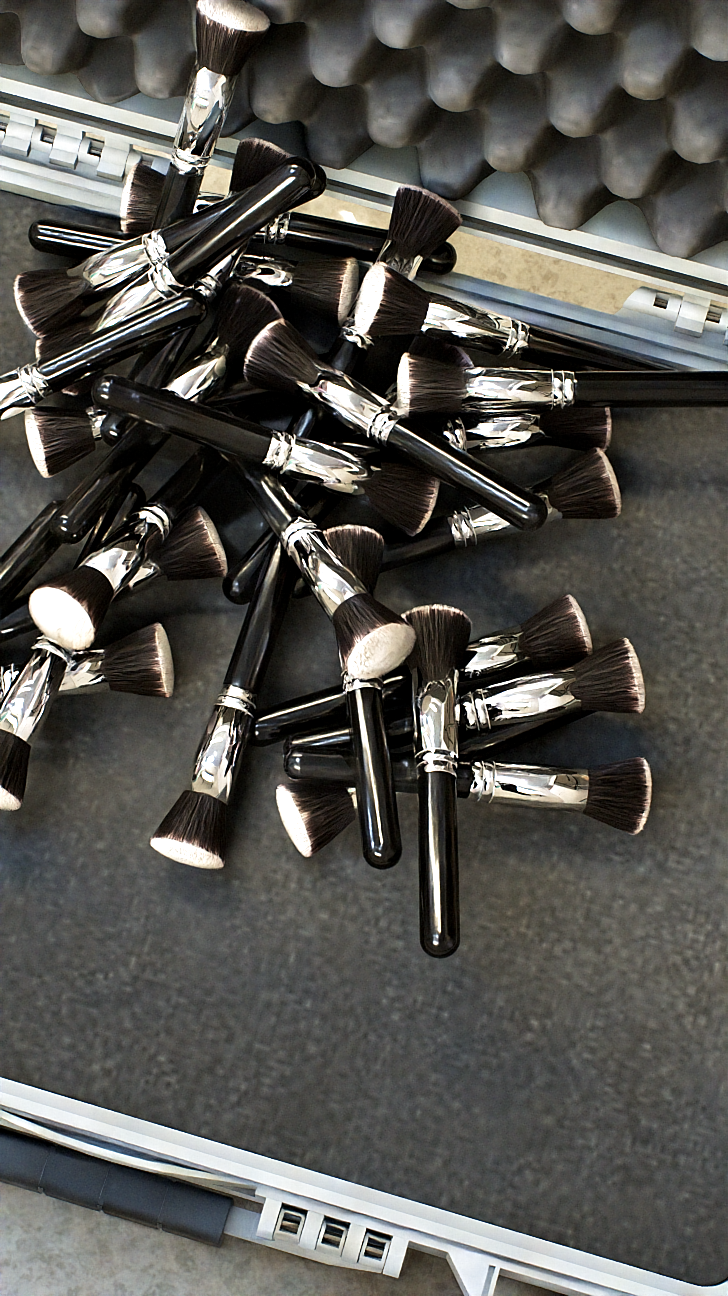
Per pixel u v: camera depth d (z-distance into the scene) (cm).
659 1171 91.1
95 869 94.6
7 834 95.0
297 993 93.1
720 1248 90.2
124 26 99.6
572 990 93.4
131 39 101.0
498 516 94.3
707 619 98.8
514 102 98.9
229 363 98.8
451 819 90.0
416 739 91.9
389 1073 92.1
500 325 98.4
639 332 102.1
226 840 93.6
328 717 95.4
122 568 93.2
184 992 93.0
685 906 94.6
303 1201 89.8
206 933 93.8
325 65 97.5
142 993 92.9
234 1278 104.3
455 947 87.7
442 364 97.2
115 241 102.1
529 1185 90.8
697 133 95.5
